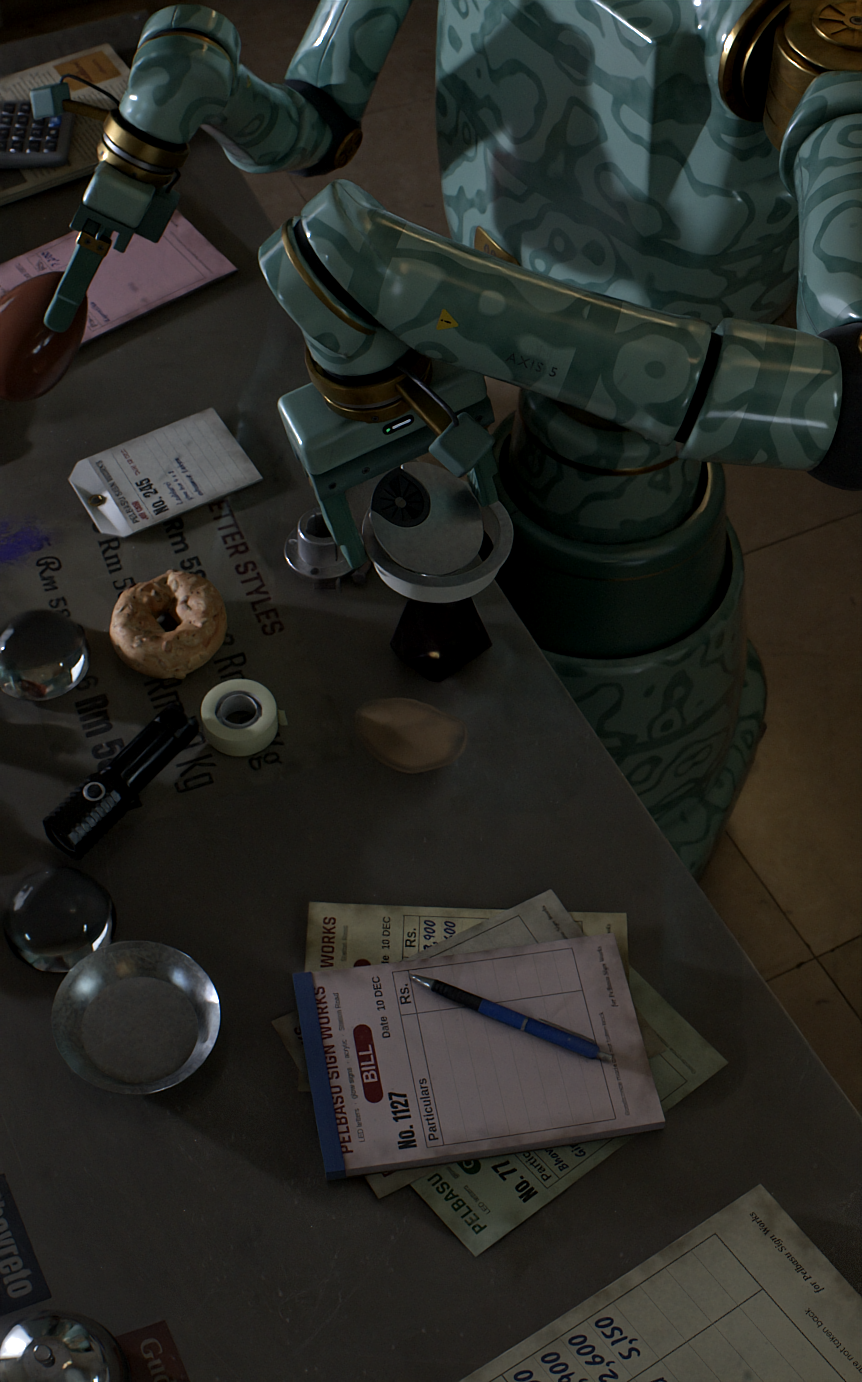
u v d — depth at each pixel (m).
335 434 0.977
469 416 0.946
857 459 0.982
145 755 1.200
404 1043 1.110
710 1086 1.152
